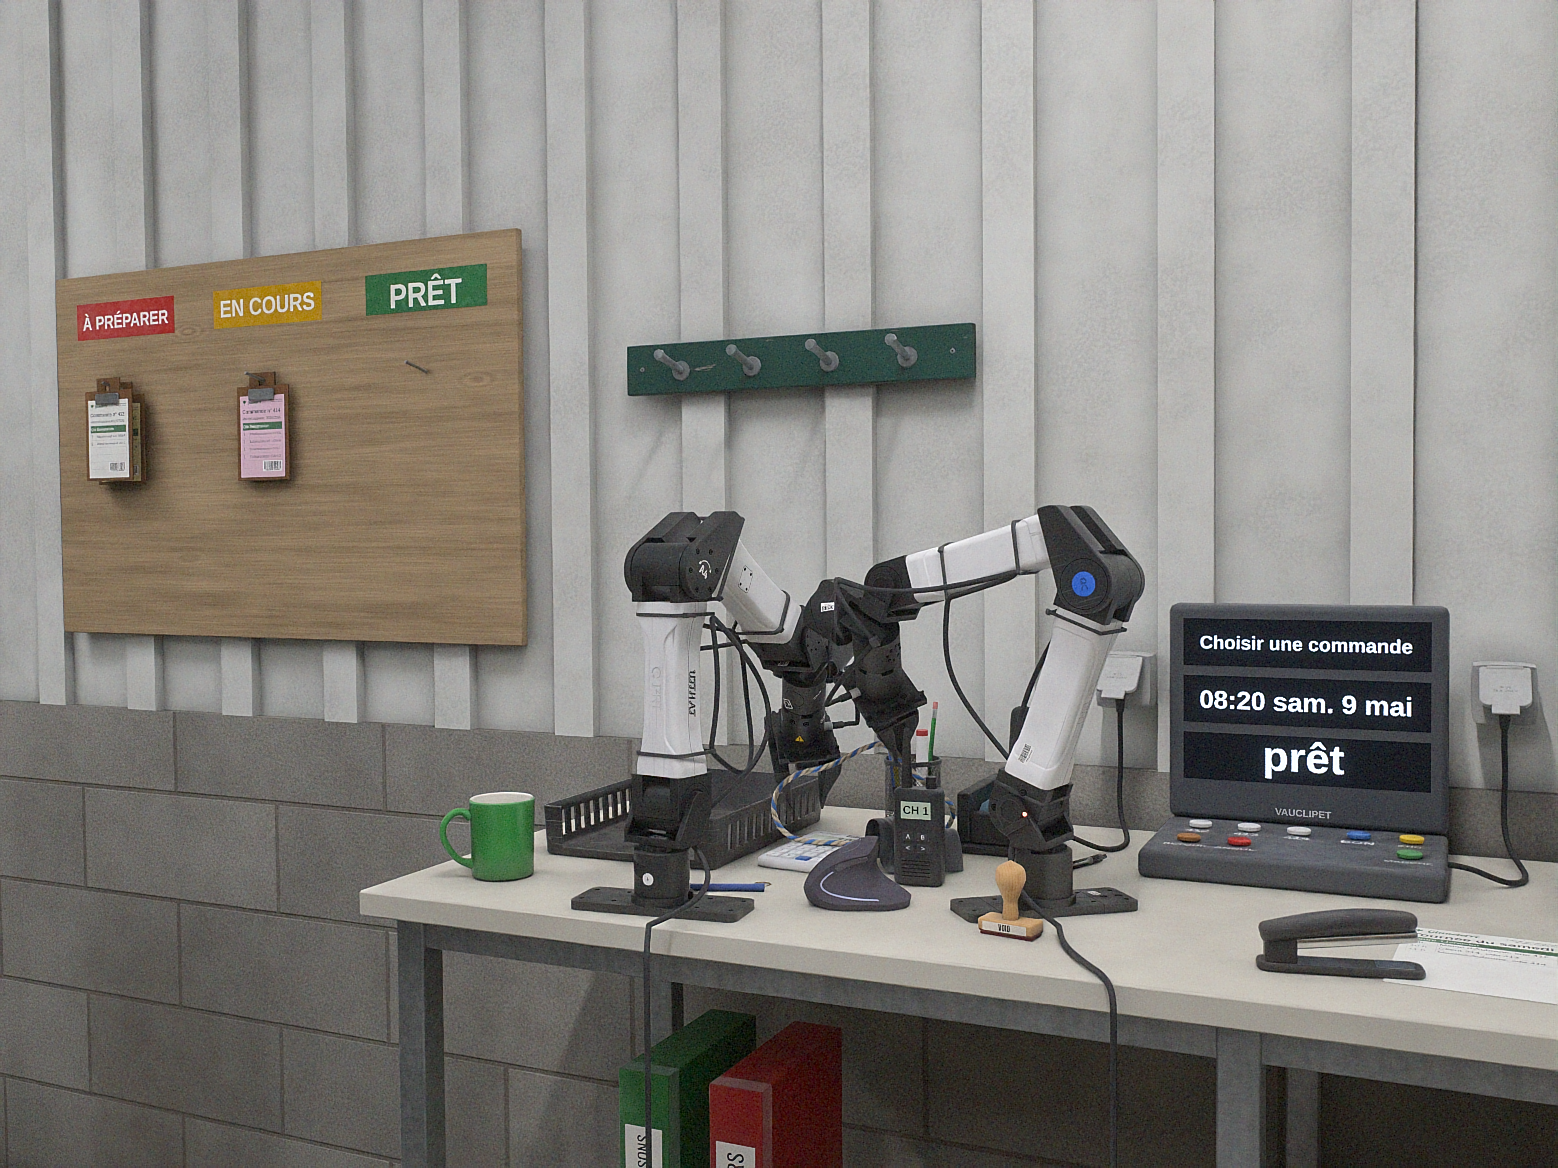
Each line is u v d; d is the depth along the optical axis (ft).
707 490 7.661
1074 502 6.922
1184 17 6.568
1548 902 5.365
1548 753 6.118
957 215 7.116
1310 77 6.421
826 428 7.365
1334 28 6.374
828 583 5.767
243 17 8.949
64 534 9.594
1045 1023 4.680
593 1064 8.077
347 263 8.531
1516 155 6.094
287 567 8.800
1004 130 6.931
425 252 8.293
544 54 8.078
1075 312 6.890
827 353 7.267
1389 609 6.025
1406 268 6.219
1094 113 6.822
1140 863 5.800
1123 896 5.373
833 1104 6.519
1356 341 6.311
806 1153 6.252
